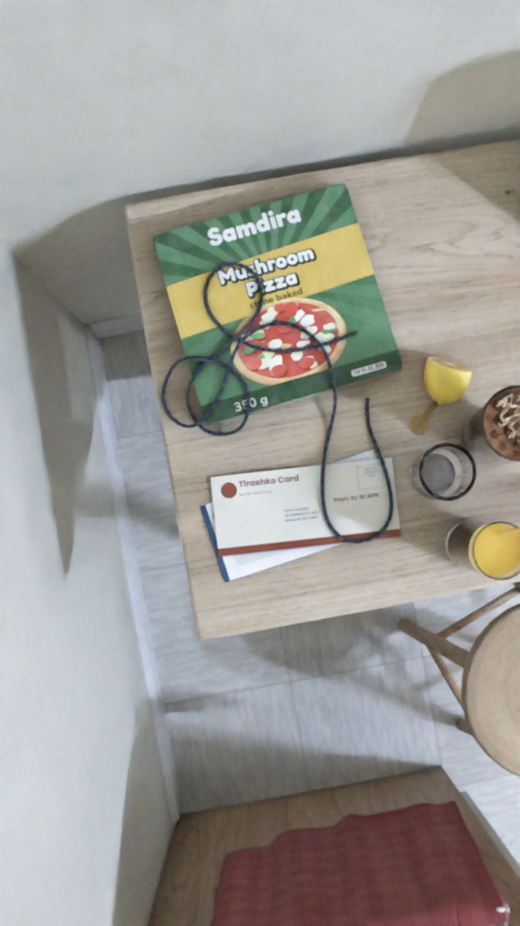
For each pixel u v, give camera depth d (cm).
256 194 107.4
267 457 105.6
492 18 80.5
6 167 94.6
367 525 104.8
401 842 125.2
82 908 97.0
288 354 103.1
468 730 168.3
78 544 132.6
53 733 99.9
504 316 106.7
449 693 178.3
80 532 135.7
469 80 93.4
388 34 80.6
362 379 103.0
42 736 95.4
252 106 91.1
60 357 144.3
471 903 102.0
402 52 84.6
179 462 105.6
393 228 107.2
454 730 177.8
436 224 107.3
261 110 92.4
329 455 105.7
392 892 108.9
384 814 136.3
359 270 103.8
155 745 167.1
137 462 180.6
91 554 141.0
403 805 159.0
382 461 104.7
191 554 105.0
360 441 105.8
